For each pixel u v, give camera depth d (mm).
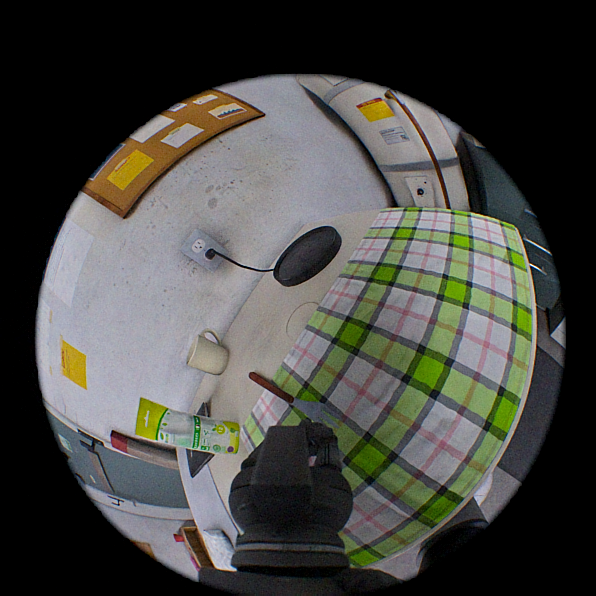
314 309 262
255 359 310
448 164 171
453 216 138
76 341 146
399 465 100
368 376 163
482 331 92
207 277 391
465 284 116
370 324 186
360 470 120
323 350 216
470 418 76
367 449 128
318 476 53
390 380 145
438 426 95
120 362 284
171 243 291
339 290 242
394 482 93
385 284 192
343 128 317
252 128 201
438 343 125
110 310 230
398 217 221
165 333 366
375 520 77
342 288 240
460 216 128
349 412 158
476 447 58
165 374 396
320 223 406
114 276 212
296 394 213
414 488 78
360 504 97
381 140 244
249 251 431
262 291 424
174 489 511
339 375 186
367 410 147
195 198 270
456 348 110
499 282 80
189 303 385
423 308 148
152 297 311
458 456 67
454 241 135
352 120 201
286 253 402
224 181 287
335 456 77
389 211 241
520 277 52
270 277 433
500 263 78
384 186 624
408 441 107
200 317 419
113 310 238
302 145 321
